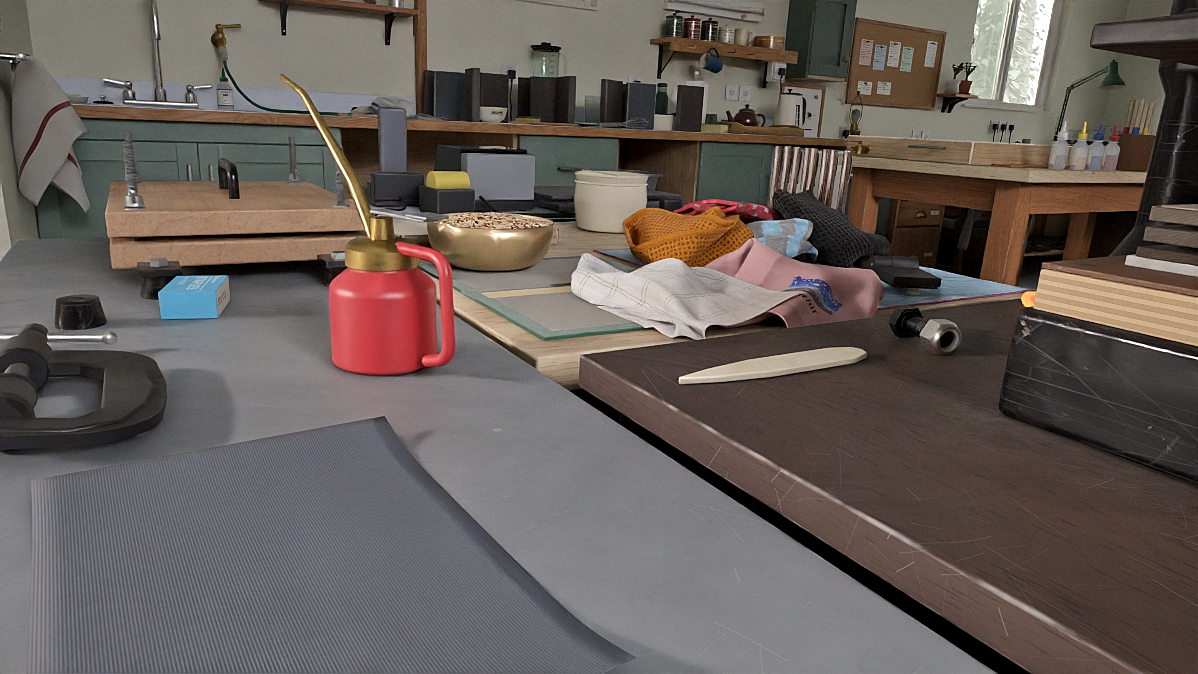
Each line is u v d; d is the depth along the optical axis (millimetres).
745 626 259
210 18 2948
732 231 865
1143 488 332
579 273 707
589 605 266
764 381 449
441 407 439
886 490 318
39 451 360
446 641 243
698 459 386
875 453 355
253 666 229
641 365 467
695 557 299
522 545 301
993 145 2029
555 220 1259
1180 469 338
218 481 335
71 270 738
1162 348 340
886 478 330
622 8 3829
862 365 490
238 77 3046
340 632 245
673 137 3338
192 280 623
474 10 3456
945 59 5143
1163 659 221
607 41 3833
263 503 322
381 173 1325
